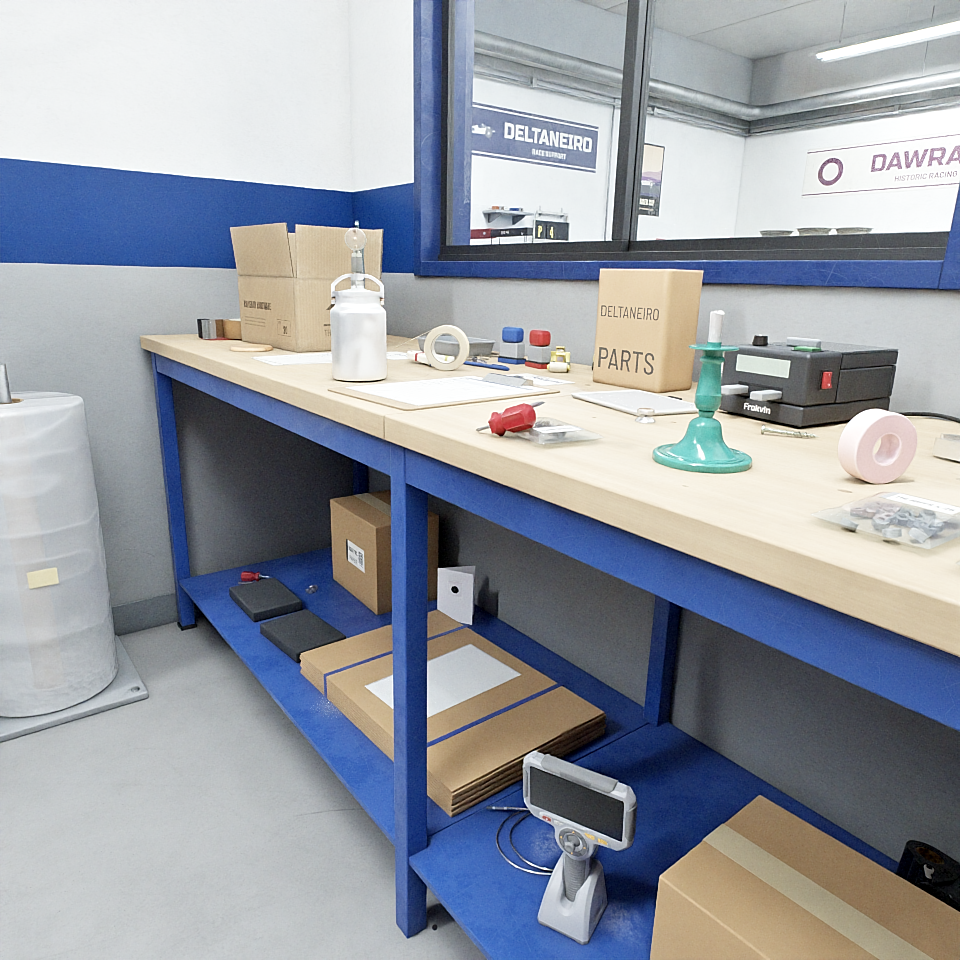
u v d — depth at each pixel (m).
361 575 2.051
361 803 1.301
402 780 1.141
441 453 0.871
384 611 2.013
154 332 2.063
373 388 1.165
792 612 0.551
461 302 1.937
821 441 0.874
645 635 1.580
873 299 1.097
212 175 2.057
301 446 2.421
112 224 1.937
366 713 1.461
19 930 1.219
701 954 0.865
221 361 1.496
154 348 1.915
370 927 1.241
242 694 1.915
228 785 1.575
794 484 0.683
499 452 0.781
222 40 1.991
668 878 0.894
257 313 1.822
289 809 1.509
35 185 1.816
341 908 1.277
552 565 1.797
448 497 0.914
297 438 2.405
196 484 2.239
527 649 1.840
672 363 1.220
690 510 0.598
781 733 1.341
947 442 0.789
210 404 2.207
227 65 2.013
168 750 1.685
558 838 1.033
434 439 0.879
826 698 1.258
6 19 1.707
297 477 2.439
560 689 1.563
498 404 1.073
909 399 1.077
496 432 0.844
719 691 1.441
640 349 1.231
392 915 1.266
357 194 2.293
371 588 2.007
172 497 2.131
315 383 1.231
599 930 1.051
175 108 1.962
